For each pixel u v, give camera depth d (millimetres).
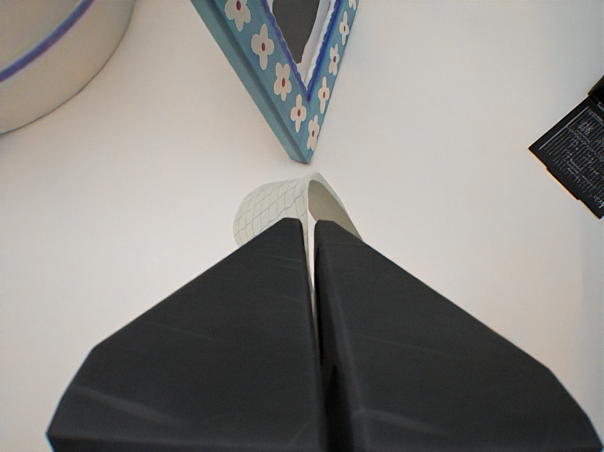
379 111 345
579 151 325
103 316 306
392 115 343
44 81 322
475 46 359
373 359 53
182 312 59
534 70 350
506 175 324
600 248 304
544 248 306
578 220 311
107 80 366
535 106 340
